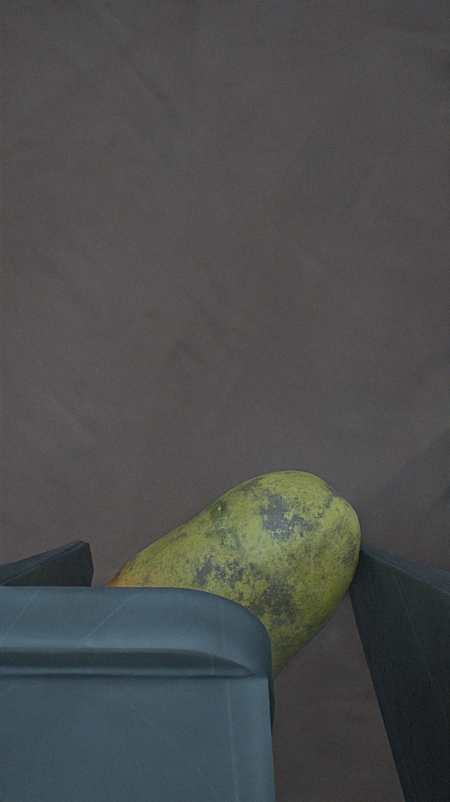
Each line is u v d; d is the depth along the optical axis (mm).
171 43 354
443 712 89
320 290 359
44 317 329
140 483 331
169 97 351
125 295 338
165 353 339
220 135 355
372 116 373
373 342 362
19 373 324
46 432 324
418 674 99
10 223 329
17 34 338
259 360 349
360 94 373
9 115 334
